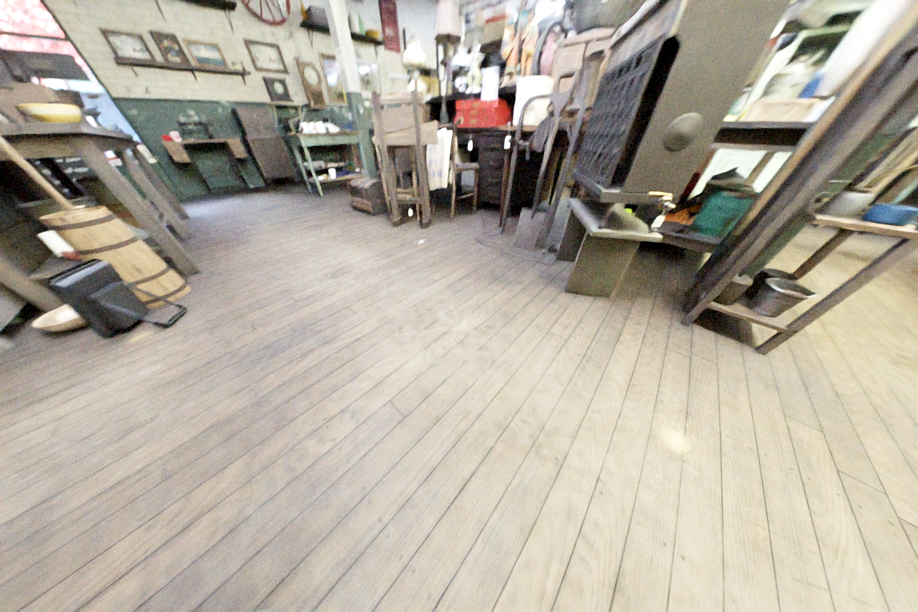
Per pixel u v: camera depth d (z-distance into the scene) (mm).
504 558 441
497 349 886
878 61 511
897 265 1457
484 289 1219
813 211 666
